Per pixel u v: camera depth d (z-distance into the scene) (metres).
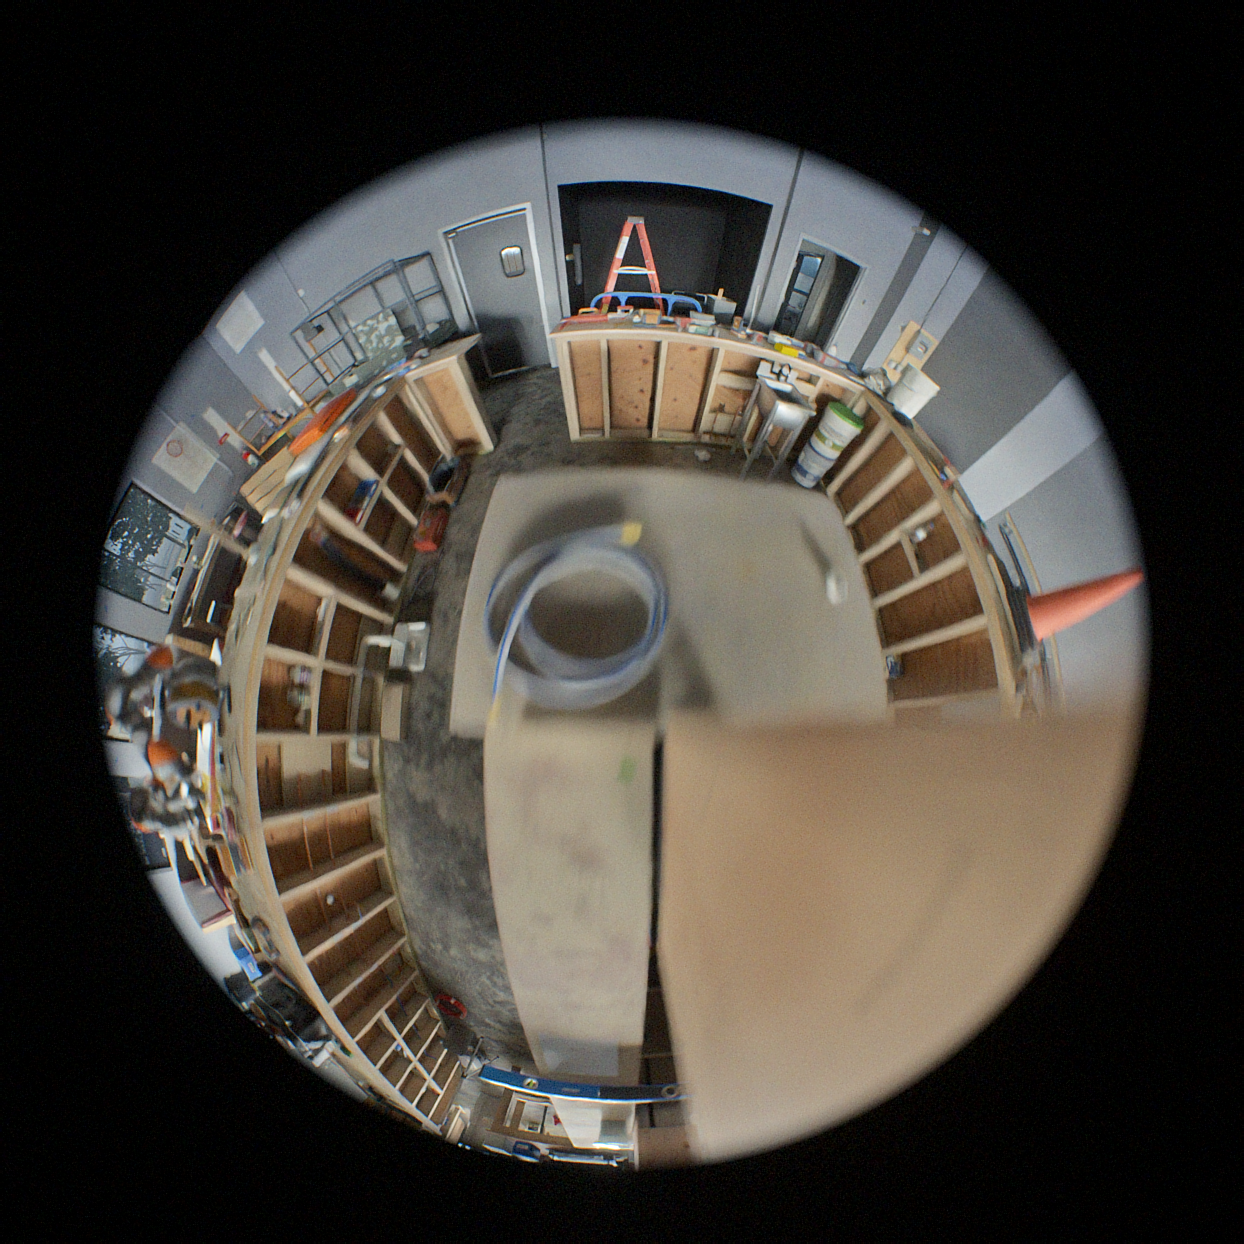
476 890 1.106
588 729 0.396
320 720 0.937
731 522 0.509
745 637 0.449
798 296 2.303
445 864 1.140
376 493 1.154
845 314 1.131
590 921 0.351
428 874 1.109
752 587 0.472
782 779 0.077
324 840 0.746
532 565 0.482
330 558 0.964
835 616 0.460
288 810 0.568
